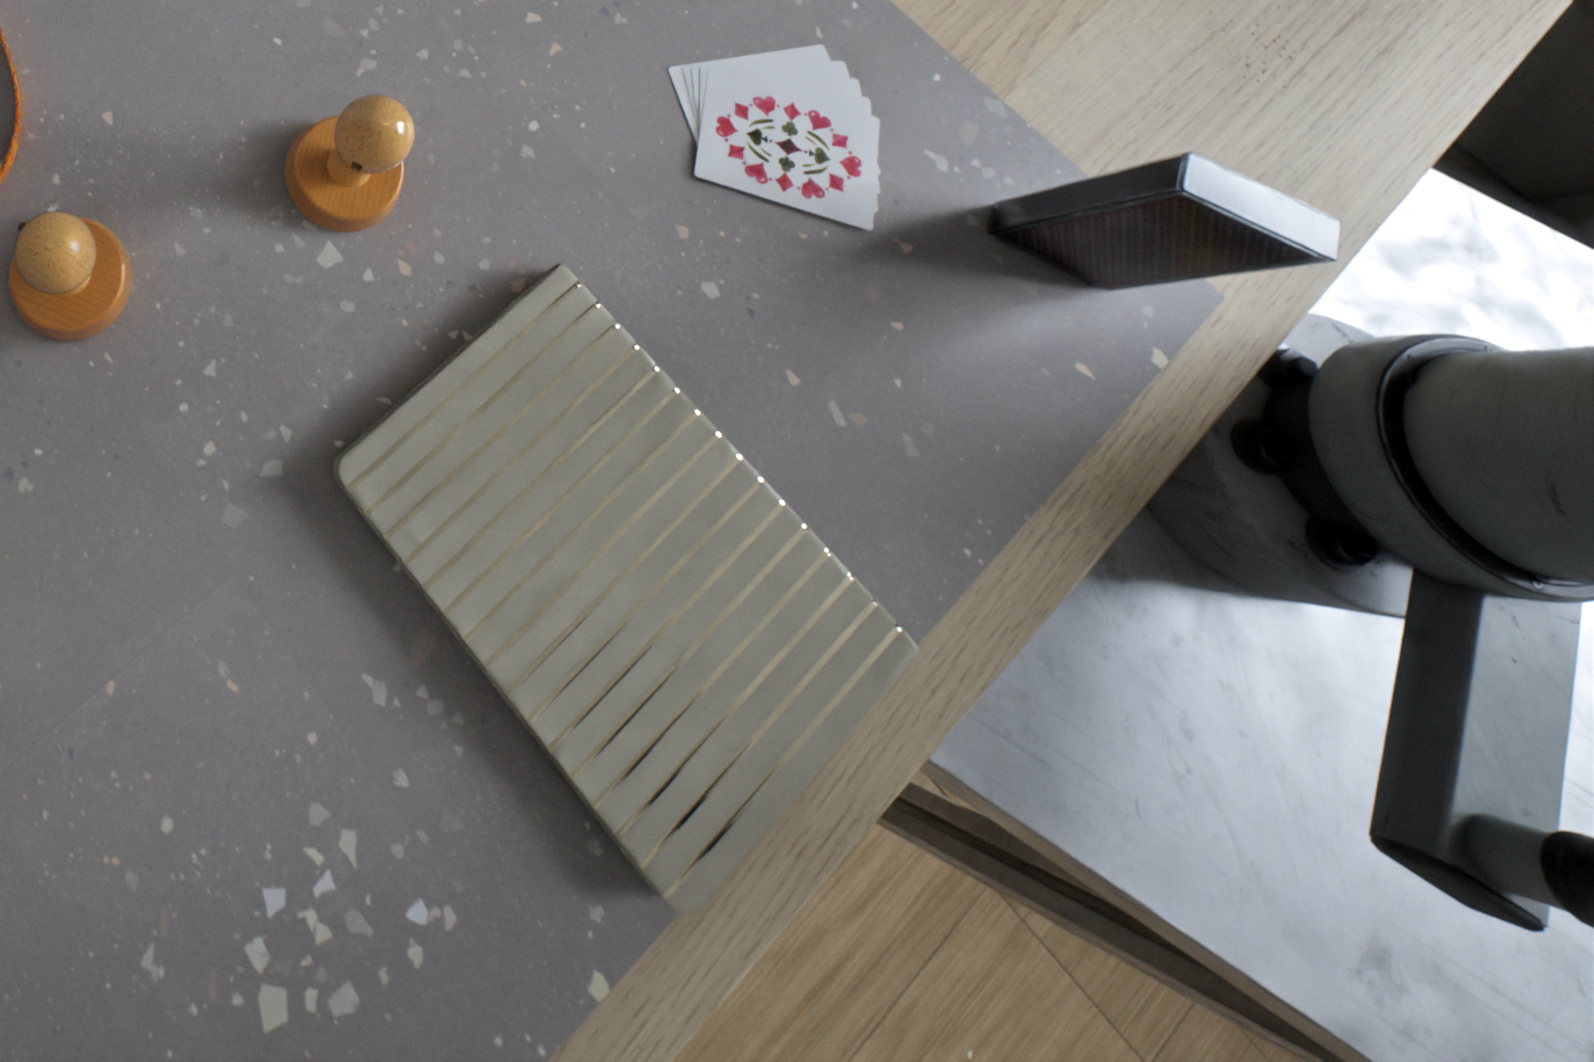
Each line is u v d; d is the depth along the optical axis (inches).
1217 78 18.99
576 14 19.10
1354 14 19.57
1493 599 15.18
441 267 17.19
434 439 15.55
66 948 13.53
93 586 15.21
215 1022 13.26
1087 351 16.85
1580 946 16.37
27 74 18.41
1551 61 41.28
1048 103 18.72
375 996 13.40
